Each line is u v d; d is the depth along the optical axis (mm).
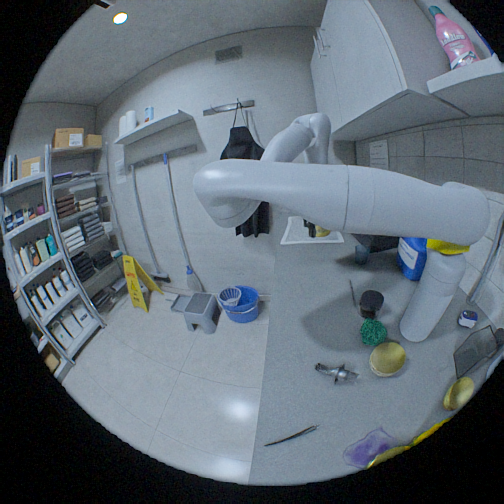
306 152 435
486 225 95
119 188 1337
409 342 199
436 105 220
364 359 209
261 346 1014
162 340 958
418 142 465
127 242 1514
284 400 158
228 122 1132
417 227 154
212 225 1358
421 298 201
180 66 989
